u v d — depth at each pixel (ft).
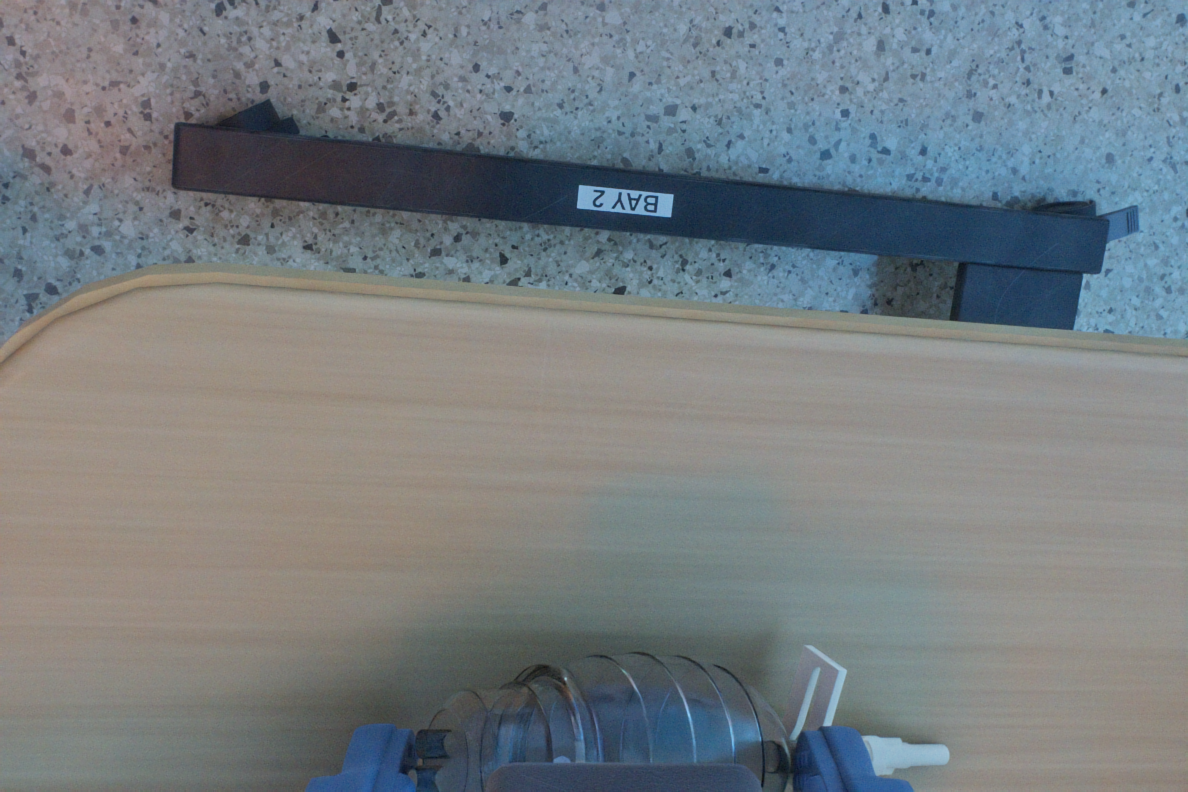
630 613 0.891
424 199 3.158
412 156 3.131
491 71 3.382
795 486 0.900
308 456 0.819
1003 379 0.919
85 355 0.777
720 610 0.906
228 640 0.831
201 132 3.014
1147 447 0.957
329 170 3.095
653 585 0.891
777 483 0.896
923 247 3.481
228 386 0.799
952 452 0.922
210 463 0.806
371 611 0.849
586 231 3.525
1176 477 0.968
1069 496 0.951
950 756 0.974
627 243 3.557
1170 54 3.810
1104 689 0.993
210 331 0.790
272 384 0.805
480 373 0.833
